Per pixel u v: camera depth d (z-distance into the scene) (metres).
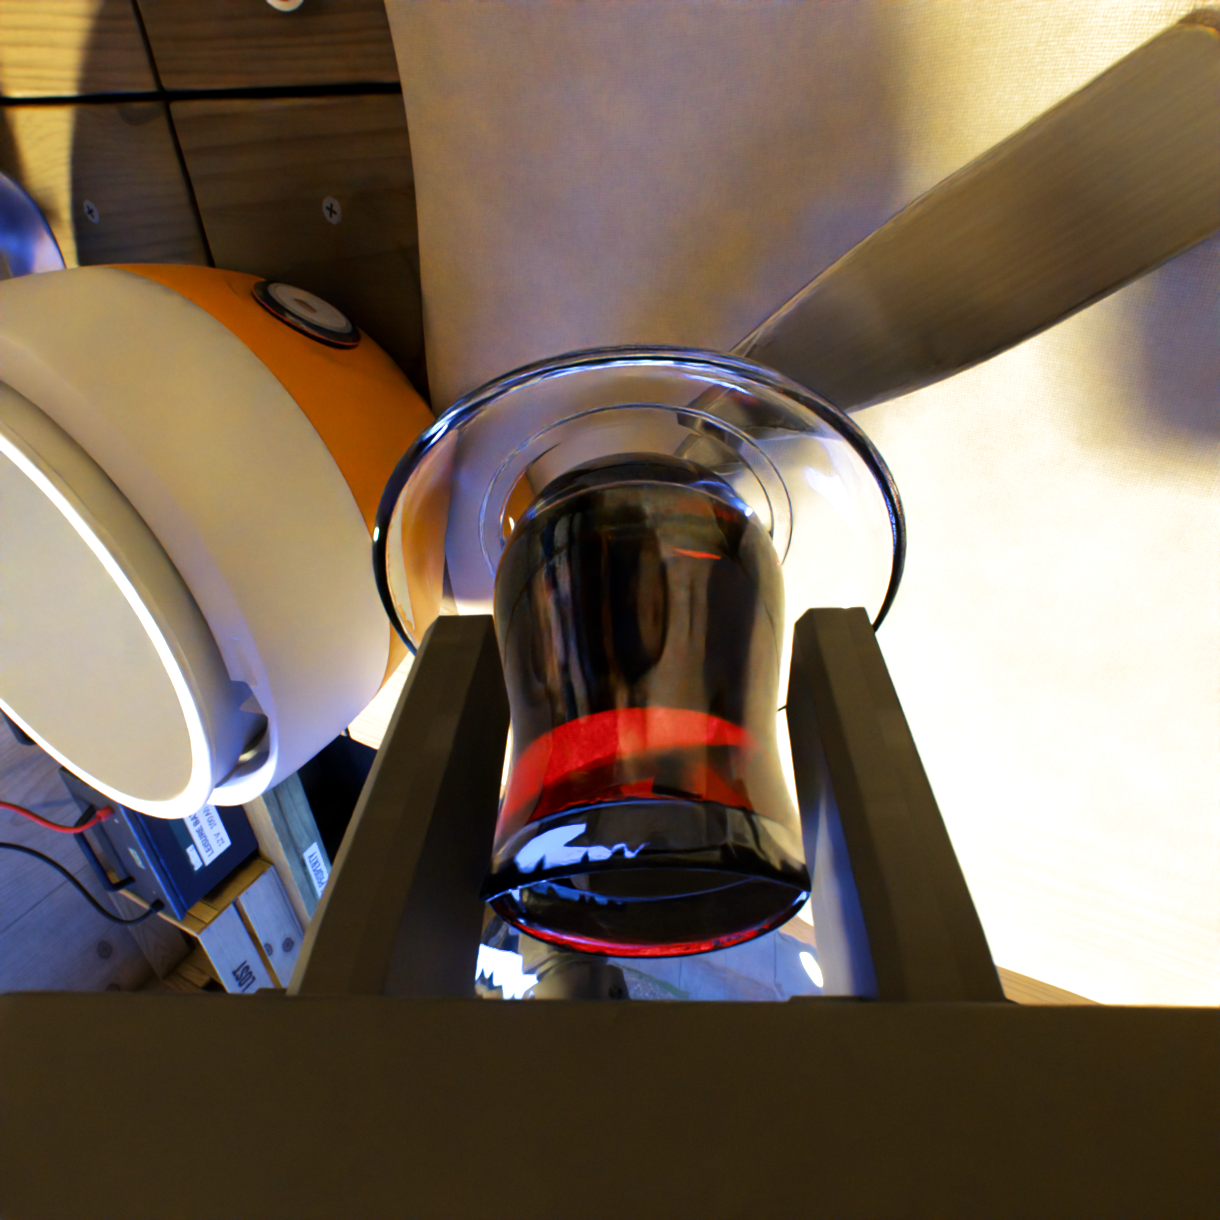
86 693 0.304
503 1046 0.054
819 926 0.097
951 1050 0.052
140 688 0.312
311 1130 0.051
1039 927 0.285
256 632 0.216
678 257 0.228
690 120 0.209
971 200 0.175
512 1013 0.056
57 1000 0.058
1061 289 0.177
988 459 0.216
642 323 0.243
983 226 0.177
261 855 1.839
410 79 0.239
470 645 0.109
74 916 1.856
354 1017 0.056
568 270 0.246
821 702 0.098
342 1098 0.052
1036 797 0.260
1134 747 0.236
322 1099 0.052
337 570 0.234
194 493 0.204
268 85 0.265
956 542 0.231
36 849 1.745
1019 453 0.212
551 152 0.230
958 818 0.279
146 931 1.955
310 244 0.289
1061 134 0.167
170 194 0.310
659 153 0.217
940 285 0.183
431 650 0.109
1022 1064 0.052
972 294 0.182
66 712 0.298
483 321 0.269
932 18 0.176
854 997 0.075
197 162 0.295
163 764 0.287
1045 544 0.220
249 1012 0.057
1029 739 0.251
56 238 0.355
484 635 0.111
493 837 0.114
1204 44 0.157
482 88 0.230
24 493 0.297
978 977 0.067
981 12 0.172
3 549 0.296
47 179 0.339
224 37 0.263
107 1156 0.051
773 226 0.212
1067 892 0.273
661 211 0.224
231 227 0.303
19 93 0.322
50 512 0.306
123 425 0.199
